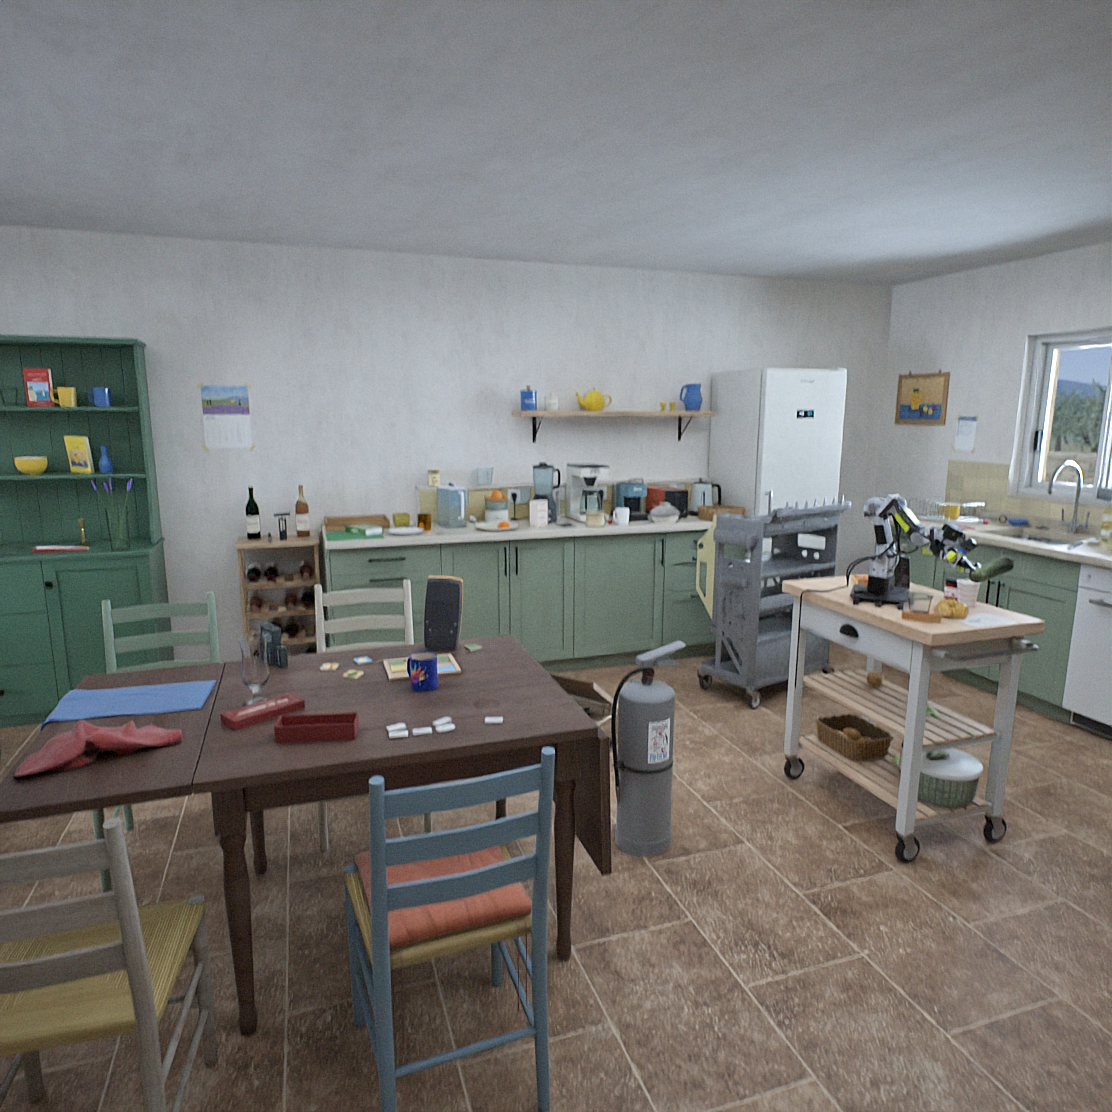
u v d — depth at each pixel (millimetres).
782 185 3088
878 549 2853
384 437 4583
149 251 4022
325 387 4425
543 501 4494
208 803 3097
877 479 5813
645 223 3718
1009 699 2697
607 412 4792
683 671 4685
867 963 2208
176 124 2447
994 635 2544
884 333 5601
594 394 4796
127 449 4131
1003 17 1770
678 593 4770
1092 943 2294
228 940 2297
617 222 3700
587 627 4617
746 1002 2061
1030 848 2793
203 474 4300
